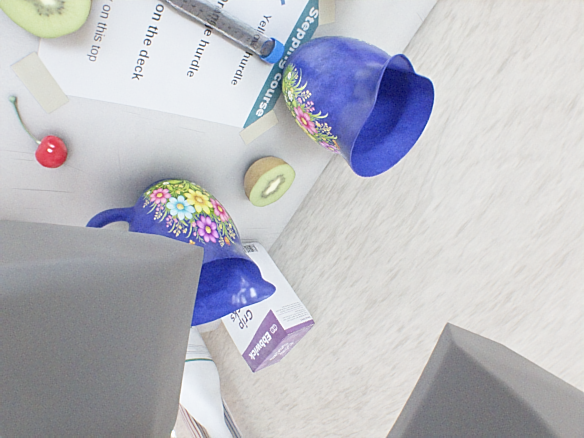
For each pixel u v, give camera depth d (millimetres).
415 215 347
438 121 329
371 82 181
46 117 175
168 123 242
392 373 351
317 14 244
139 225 225
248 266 263
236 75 247
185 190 247
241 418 555
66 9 119
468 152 305
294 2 225
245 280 282
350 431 384
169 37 192
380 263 375
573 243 229
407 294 348
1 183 180
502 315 271
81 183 226
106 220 221
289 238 483
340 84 202
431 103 229
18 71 144
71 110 184
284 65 265
